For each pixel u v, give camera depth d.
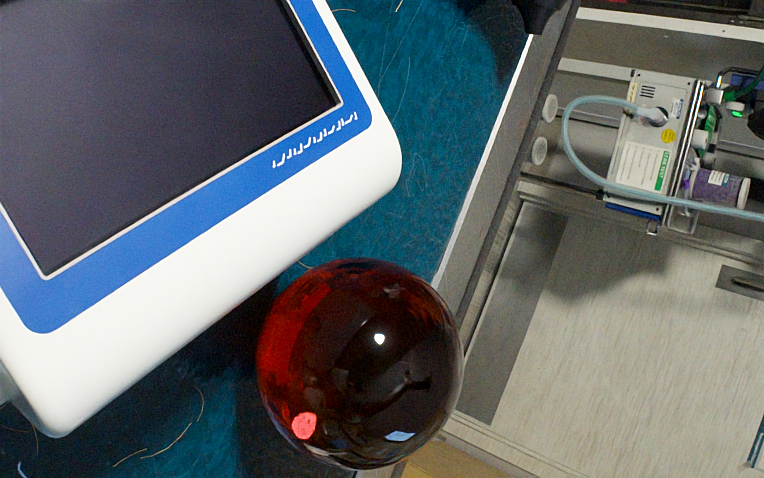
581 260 2.568
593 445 2.329
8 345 0.124
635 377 2.327
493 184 0.500
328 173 0.184
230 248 0.160
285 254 0.176
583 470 2.319
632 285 2.434
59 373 0.129
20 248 0.128
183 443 0.269
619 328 2.412
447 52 0.353
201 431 0.276
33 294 0.128
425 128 0.354
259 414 0.304
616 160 1.646
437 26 0.339
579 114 2.584
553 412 2.443
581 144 2.631
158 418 0.254
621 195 1.633
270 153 0.172
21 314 0.126
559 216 2.669
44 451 0.215
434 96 0.353
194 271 0.153
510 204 2.694
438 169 0.375
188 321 0.154
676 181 1.545
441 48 0.347
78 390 0.133
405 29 0.318
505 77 0.412
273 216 0.170
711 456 2.111
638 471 2.220
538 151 2.055
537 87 0.520
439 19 0.339
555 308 2.565
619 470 2.254
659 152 1.581
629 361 2.356
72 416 0.134
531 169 2.708
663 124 1.577
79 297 0.134
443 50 0.349
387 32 0.308
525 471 2.354
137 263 0.144
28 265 0.128
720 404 2.147
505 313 2.665
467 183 0.406
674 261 2.378
